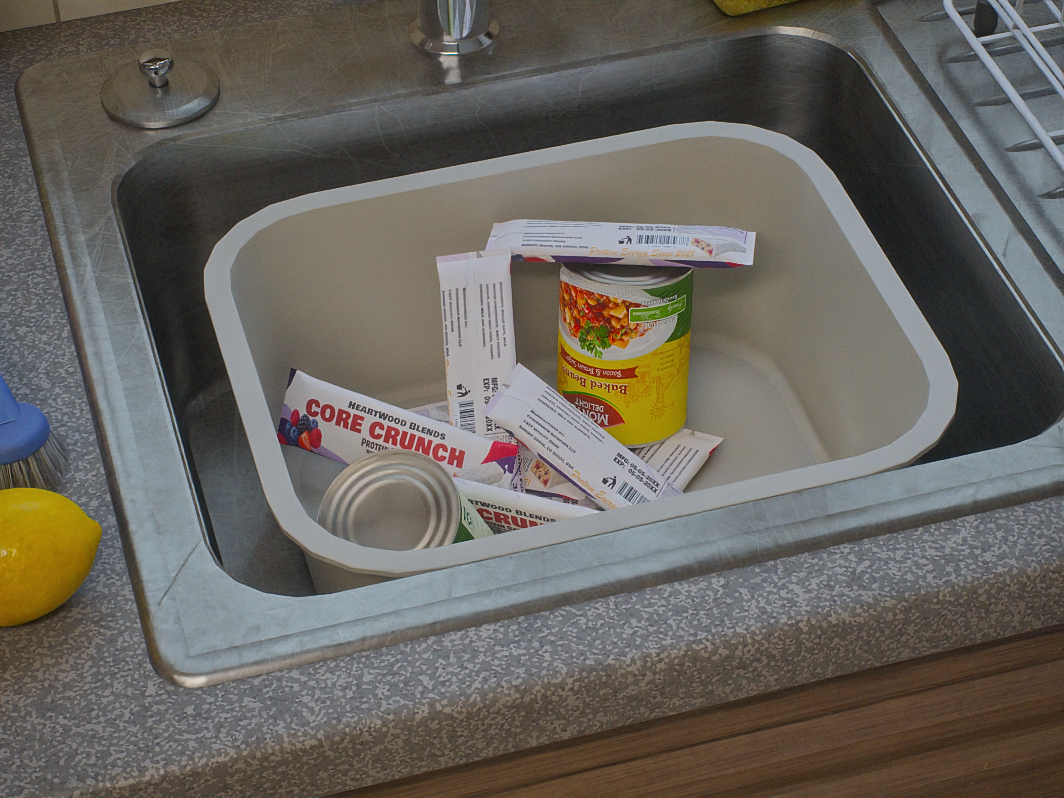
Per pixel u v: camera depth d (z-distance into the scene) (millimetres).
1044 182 1430
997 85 1500
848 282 1447
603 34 1538
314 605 1198
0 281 1385
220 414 1558
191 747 1140
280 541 1476
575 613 1193
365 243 1497
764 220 1532
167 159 1478
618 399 1482
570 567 1212
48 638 1191
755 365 1570
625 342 1465
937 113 1470
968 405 1433
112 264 1389
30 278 1386
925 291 1468
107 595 1210
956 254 1418
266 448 1326
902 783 1313
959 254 1414
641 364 1472
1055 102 1486
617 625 1187
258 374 1471
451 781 1215
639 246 1467
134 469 1268
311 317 1511
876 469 1302
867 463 1306
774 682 1201
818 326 1497
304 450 1525
